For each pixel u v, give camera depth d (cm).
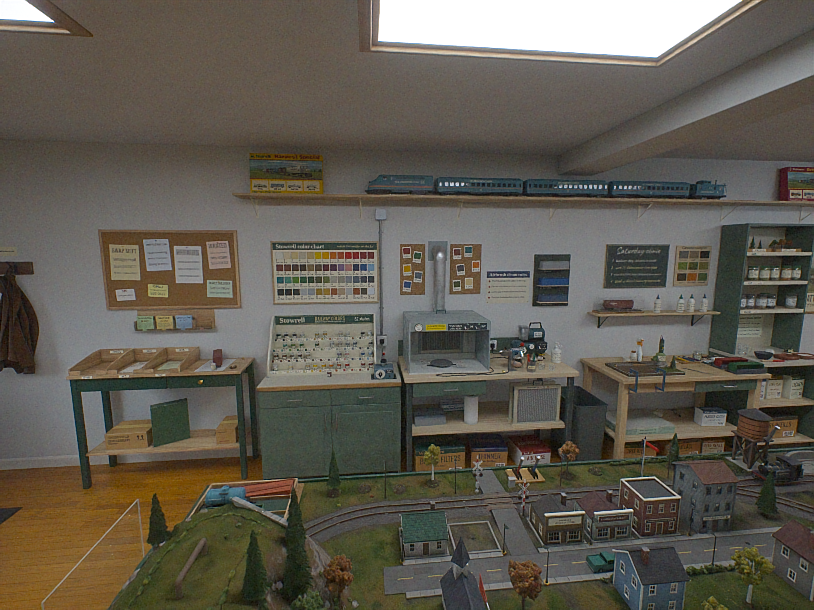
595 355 349.4
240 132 258.7
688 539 122.7
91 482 283.5
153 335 304.9
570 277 336.5
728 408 340.9
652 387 296.4
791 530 108.7
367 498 143.5
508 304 333.7
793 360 318.4
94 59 159.3
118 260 293.4
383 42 144.9
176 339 307.3
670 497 123.5
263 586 79.8
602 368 315.7
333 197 290.6
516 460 311.8
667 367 304.9
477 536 124.5
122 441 284.1
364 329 320.1
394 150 305.8
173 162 289.5
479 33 139.6
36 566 212.2
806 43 139.3
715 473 125.6
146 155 286.8
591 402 320.4
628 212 334.2
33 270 288.8
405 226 314.9
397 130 254.4
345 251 311.2
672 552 99.5
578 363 348.6
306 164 293.0
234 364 294.6
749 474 158.8
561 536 121.0
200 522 99.8
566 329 342.8
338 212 307.6
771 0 121.5
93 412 308.0
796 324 343.0
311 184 293.8
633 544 120.7
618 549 103.0
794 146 294.1
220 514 107.3
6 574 206.9
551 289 334.8
